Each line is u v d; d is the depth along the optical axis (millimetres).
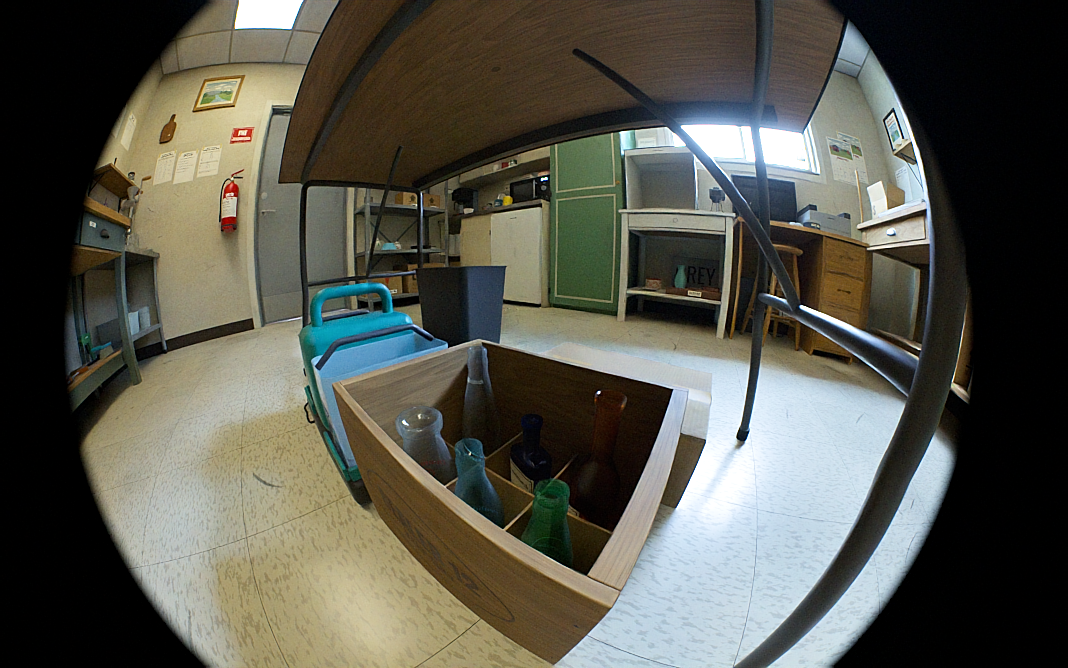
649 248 2072
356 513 317
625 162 1561
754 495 304
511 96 439
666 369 545
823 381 648
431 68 315
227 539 158
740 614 120
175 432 289
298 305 1901
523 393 399
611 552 94
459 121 543
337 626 131
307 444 454
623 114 453
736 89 247
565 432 364
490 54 293
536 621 107
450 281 795
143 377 421
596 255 1908
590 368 323
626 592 211
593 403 327
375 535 286
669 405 226
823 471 271
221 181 984
